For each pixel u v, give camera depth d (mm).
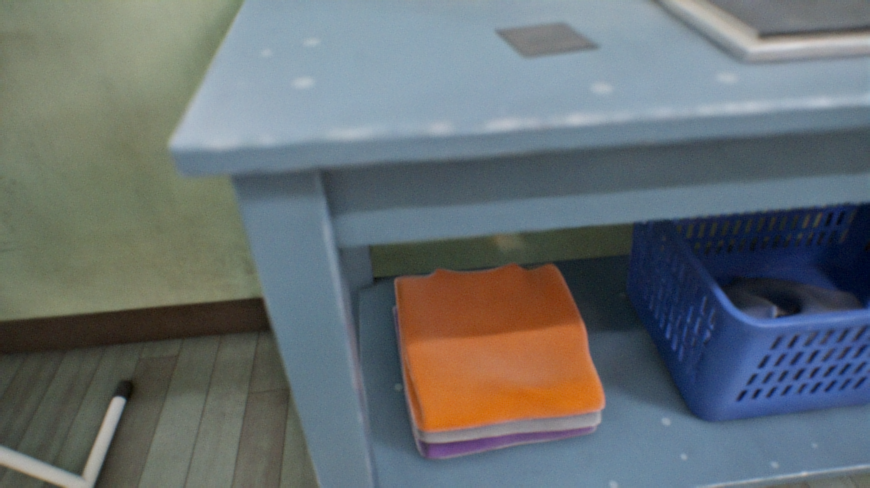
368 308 1024
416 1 515
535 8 493
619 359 924
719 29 413
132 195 1036
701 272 729
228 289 1201
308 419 515
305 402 499
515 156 389
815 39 392
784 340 697
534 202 415
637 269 968
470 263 1236
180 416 1110
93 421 1104
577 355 800
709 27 424
